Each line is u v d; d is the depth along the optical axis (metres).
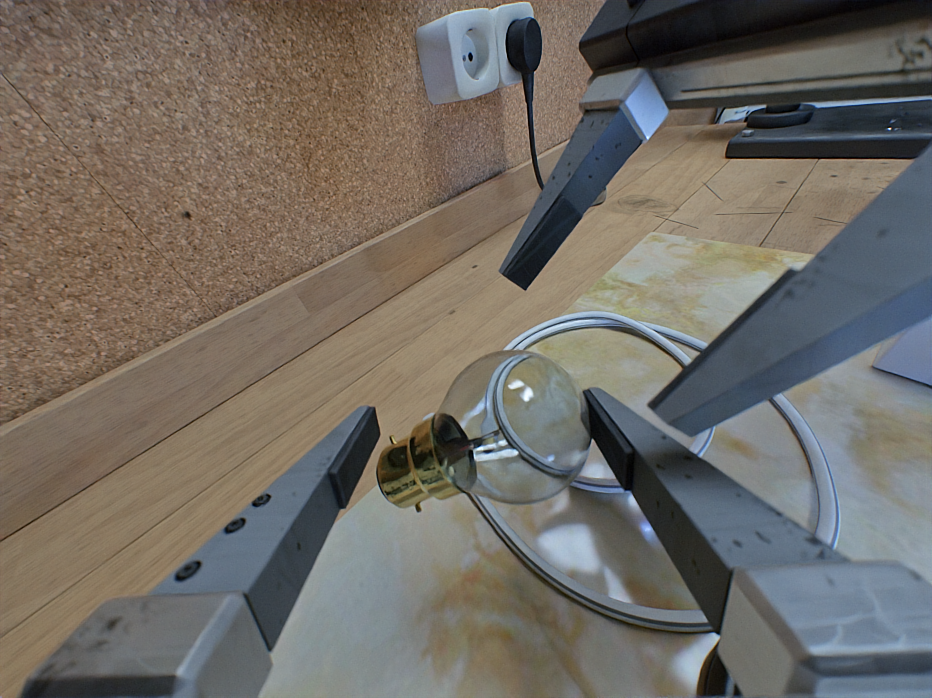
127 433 0.258
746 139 0.488
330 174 0.311
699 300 0.275
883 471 0.158
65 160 0.203
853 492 0.154
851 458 0.165
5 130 0.185
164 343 0.271
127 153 0.220
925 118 0.411
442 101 0.344
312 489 0.071
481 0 0.351
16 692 0.161
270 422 0.269
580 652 0.131
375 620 0.153
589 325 0.274
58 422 0.229
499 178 0.438
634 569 0.148
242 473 0.235
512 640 0.138
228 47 0.234
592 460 0.190
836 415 0.182
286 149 0.280
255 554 0.056
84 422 0.238
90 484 0.254
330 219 0.326
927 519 0.141
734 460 0.175
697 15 0.076
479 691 0.129
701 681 0.120
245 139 0.259
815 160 0.446
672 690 0.119
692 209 0.408
